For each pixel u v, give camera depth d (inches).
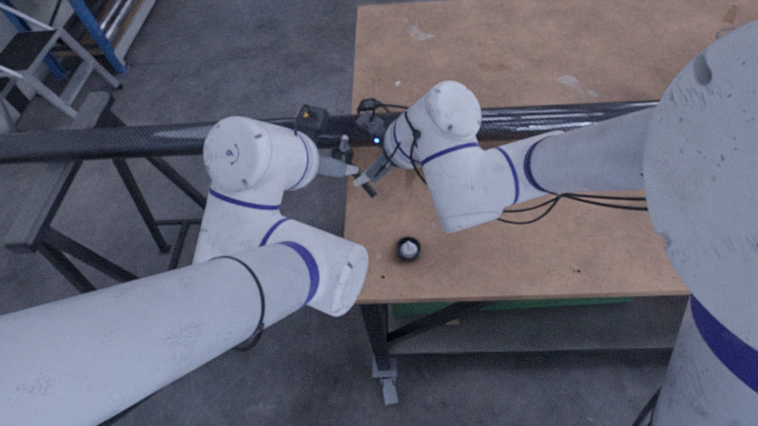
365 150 48.48
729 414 7.56
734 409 7.42
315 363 70.87
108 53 114.87
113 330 10.64
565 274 38.26
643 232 40.11
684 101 5.98
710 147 5.78
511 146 27.36
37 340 9.19
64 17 129.85
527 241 40.43
